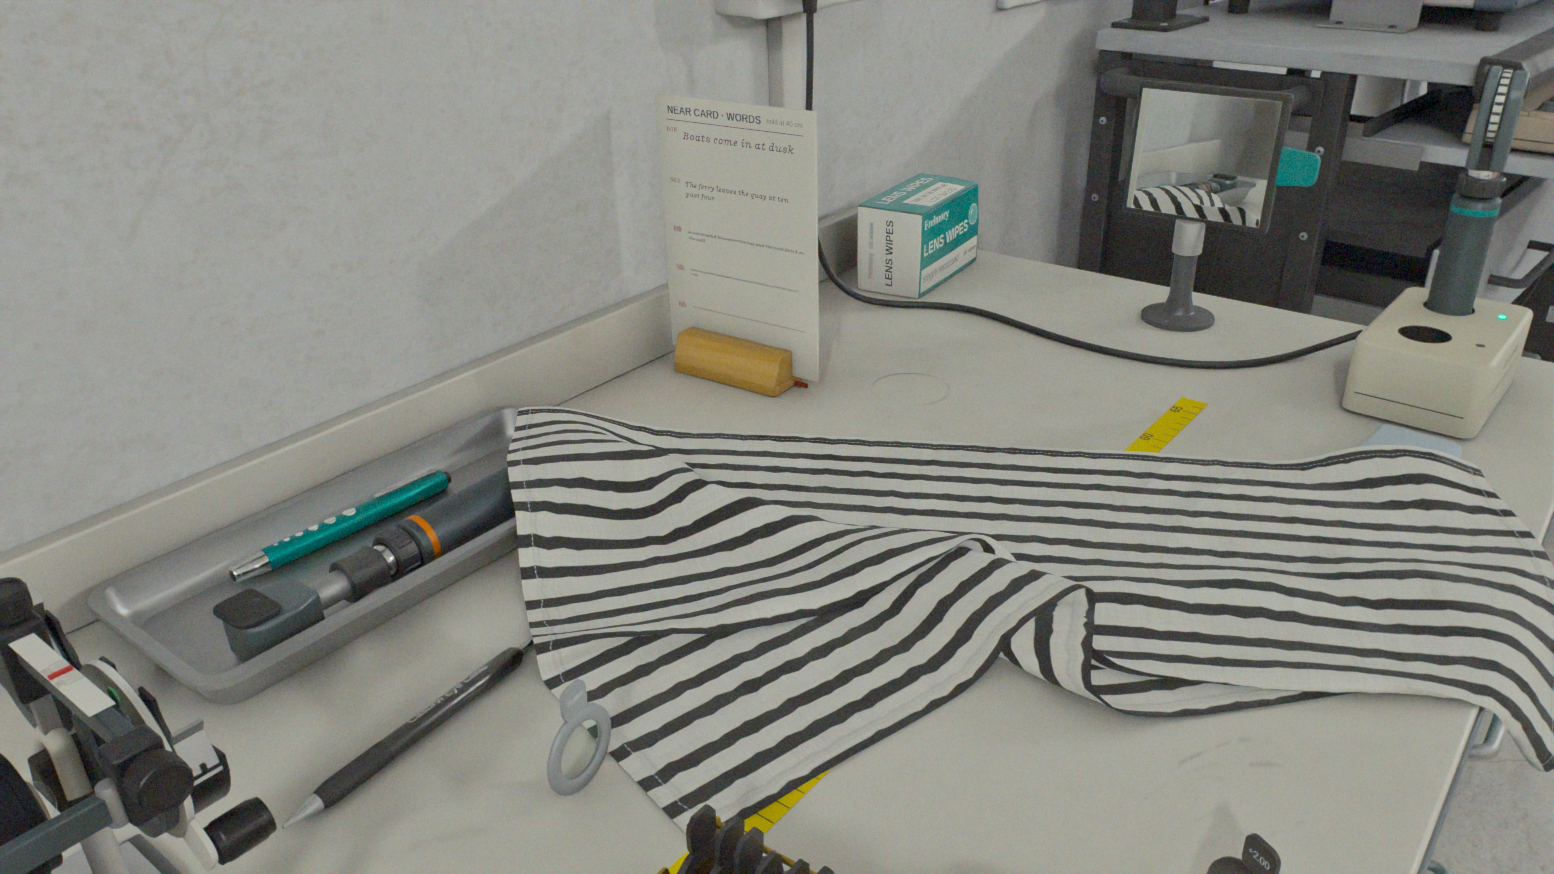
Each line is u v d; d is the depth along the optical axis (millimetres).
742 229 791
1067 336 889
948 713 508
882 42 1016
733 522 635
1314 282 1209
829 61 964
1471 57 1050
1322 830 444
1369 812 451
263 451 641
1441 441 697
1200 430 744
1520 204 1269
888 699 515
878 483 690
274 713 520
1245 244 1240
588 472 656
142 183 562
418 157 679
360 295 673
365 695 529
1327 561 603
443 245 709
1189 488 676
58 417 560
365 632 569
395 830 455
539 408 740
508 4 700
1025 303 955
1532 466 691
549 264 781
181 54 560
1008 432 748
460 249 720
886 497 675
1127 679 523
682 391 817
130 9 537
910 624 561
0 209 517
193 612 584
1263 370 824
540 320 788
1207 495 668
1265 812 452
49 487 566
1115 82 1200
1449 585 570
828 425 764
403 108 663
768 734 498
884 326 917
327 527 632
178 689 537
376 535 601
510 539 624
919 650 545
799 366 810
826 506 668
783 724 503
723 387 821
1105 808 456
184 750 304
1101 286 986
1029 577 562
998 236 1291
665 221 828
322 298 654
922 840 444
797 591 577
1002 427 755
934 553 583
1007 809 457
